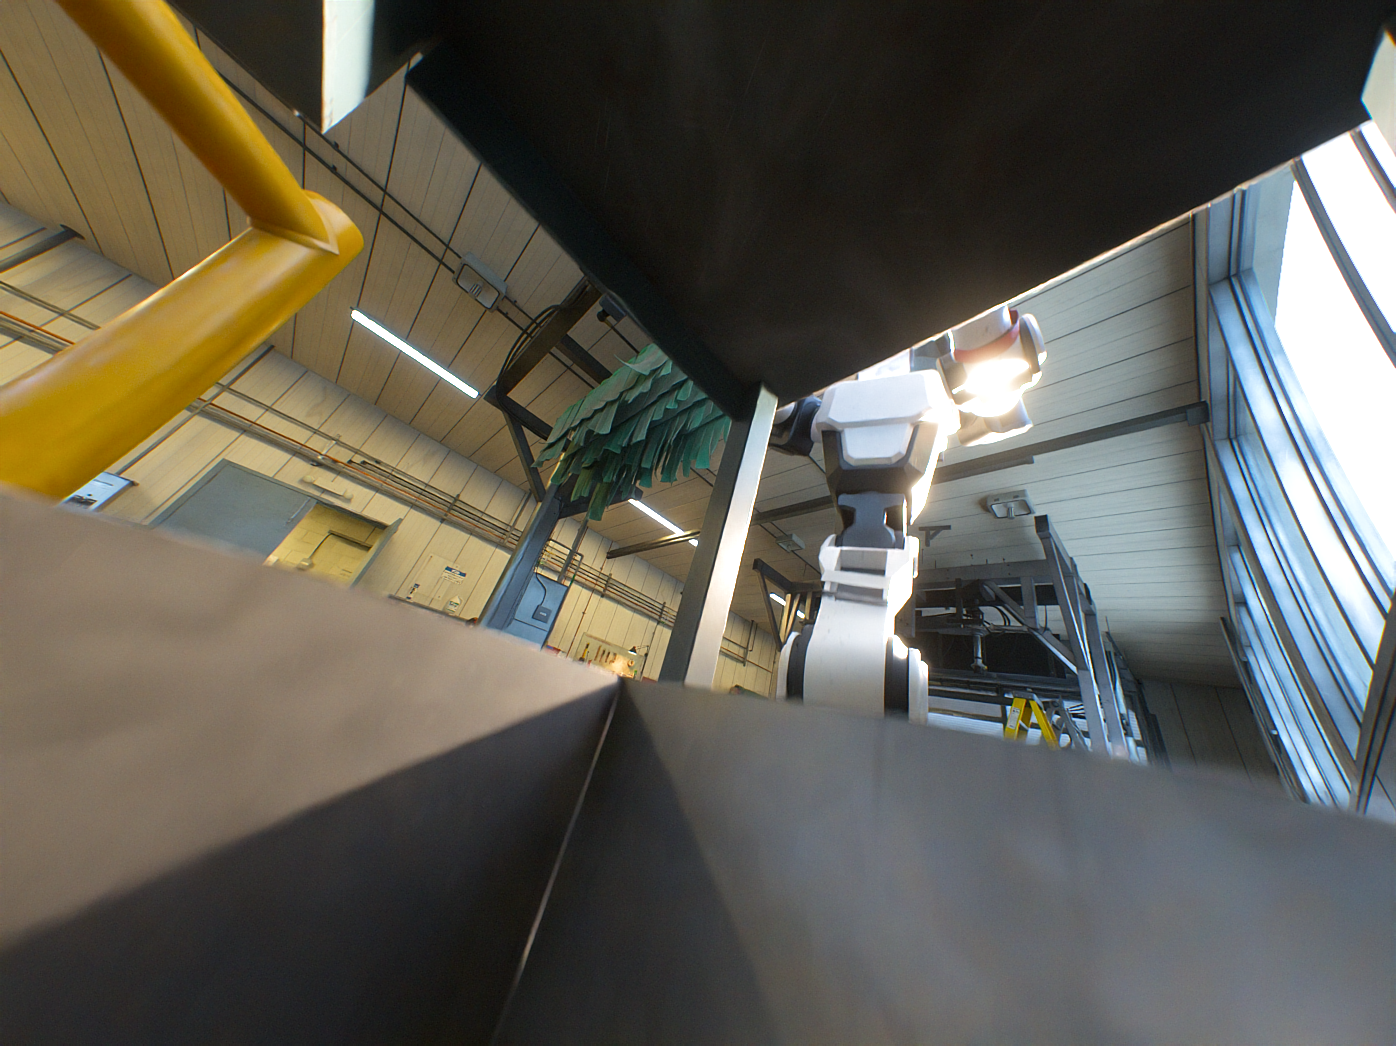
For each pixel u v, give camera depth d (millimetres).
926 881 159
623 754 296
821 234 418
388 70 345
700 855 219
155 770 190
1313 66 308
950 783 169
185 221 4295
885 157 364
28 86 3702
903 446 891
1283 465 1934
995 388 754
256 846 202
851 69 331
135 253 4842
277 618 218
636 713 310
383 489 5993
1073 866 141
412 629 253
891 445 898
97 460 558
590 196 441
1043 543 4498
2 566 181
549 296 3841
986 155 353
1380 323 1022
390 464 6171
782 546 6707
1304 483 1876
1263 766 6925
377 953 221
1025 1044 132
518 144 409
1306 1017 114
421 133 3057
